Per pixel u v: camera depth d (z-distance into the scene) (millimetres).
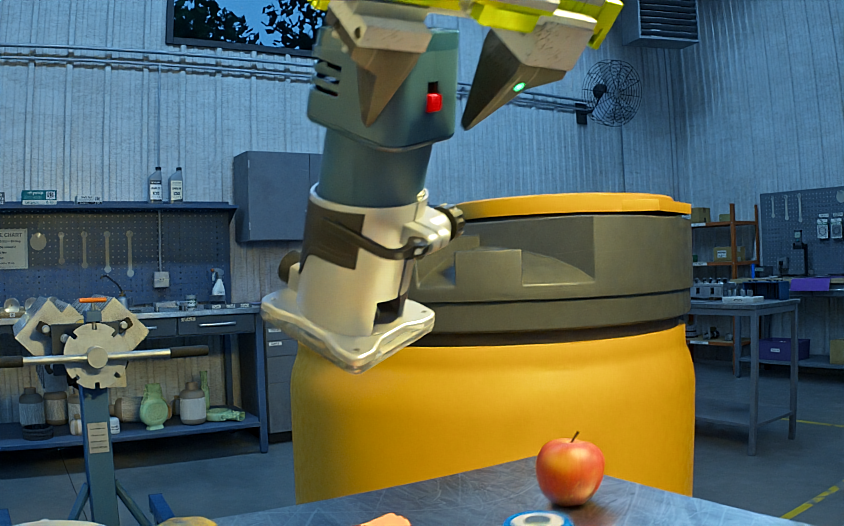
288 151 5305
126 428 4186
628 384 1339
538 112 6584
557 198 1395
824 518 2678
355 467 1393
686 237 1494
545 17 372
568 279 1304
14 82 4317
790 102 6353
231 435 4902
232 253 5084
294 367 1655
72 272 4467
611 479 738
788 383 5810
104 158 4618
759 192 6721
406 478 1330
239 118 5133
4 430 3992
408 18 346
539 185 6536
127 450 4434
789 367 6422
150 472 3941
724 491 3233
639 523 601
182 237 4856
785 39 6318
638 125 7296
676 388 1425
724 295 4268
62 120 4490
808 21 6088
